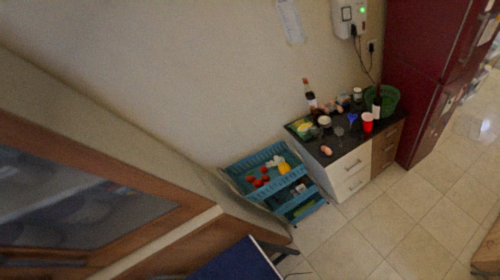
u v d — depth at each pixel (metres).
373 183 2.032
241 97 0.894
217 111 0.862
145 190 0.575
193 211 0.748
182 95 0.738
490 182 2.240
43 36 0.473
